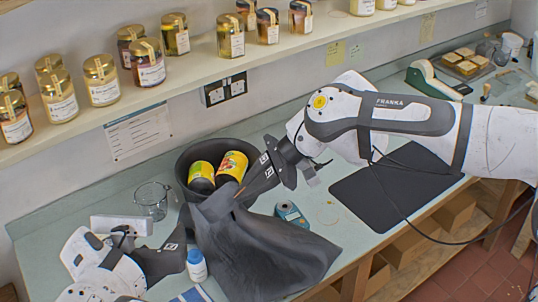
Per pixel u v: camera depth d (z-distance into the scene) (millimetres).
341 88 738
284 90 1575
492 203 2255
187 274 1122
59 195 1246
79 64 1089
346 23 1294
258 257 1119
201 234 1147
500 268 2165
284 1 1373
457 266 2201
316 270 1088
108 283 537
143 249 661
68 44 1041
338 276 1136
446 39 2018
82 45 1067
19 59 974
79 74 1103
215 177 1311
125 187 1359
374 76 1802
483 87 1670
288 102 1600
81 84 1063
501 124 600
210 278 1113
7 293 1228
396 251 1922
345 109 714
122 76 1081
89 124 939
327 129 729
